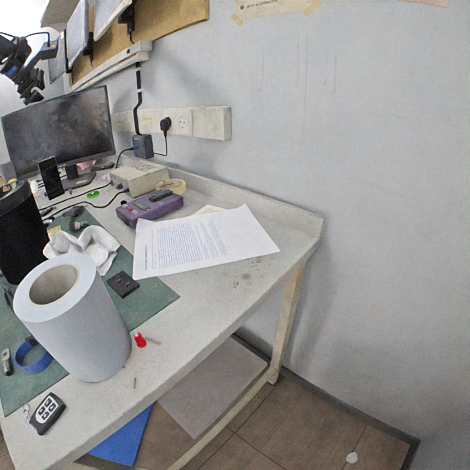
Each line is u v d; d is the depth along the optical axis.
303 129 0.474
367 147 0.403
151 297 0.376
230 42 0.467
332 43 0.340
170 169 0.800
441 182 0.332
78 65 1.073
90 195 0.730
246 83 0.503
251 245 0.503
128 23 0.613
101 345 0.228
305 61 0.392
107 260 0.445
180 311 0.358
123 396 0.234
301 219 0.539
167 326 0.332
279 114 0.492
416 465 0.478
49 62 1.029
